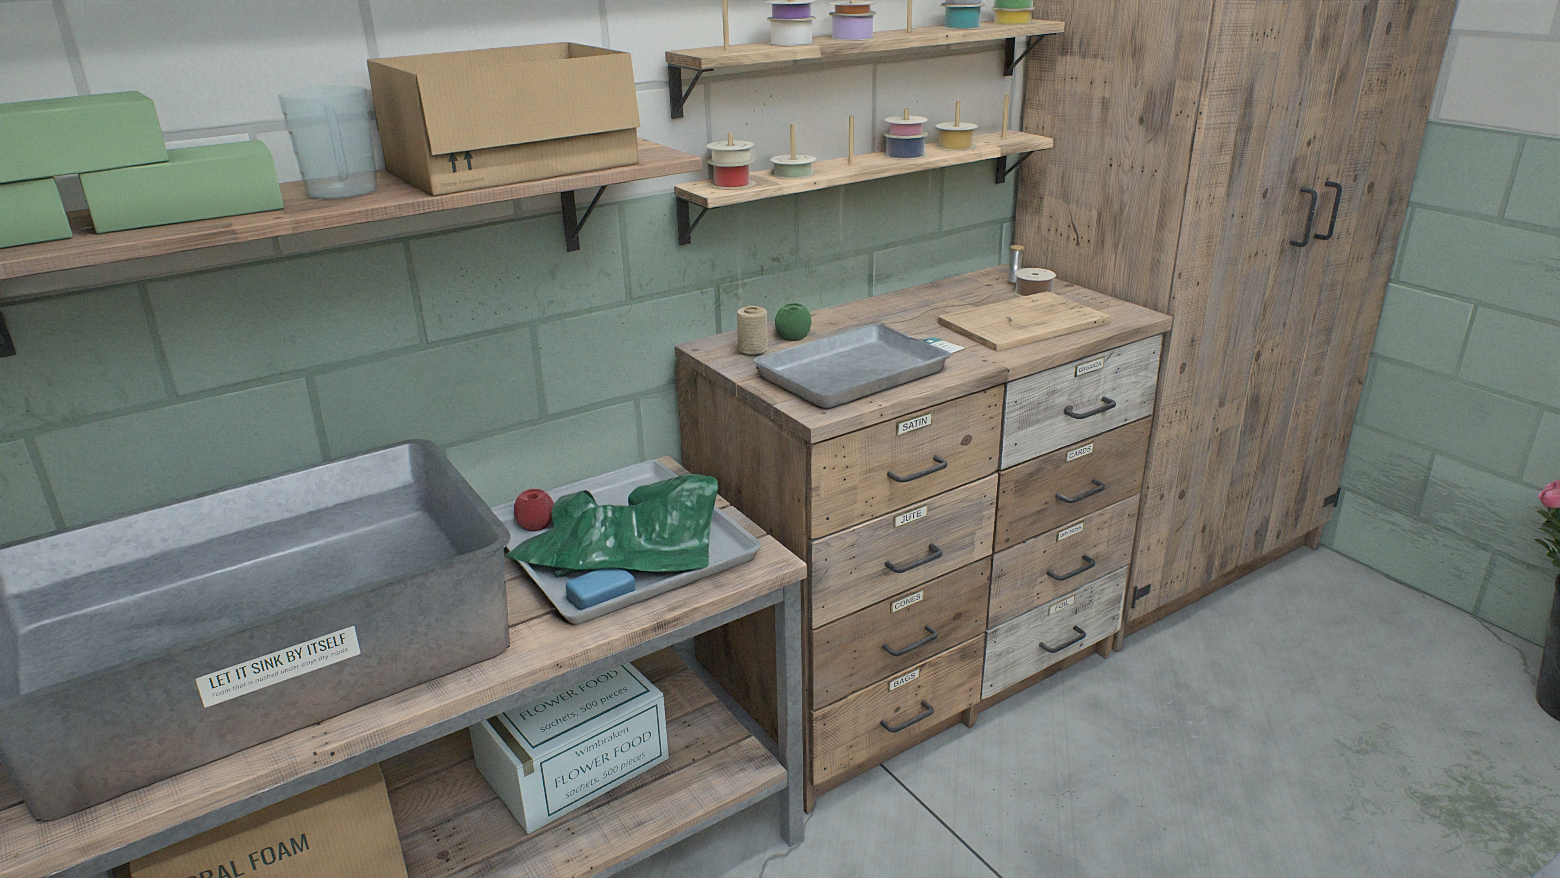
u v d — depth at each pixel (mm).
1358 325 2718
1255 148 2212
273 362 1766
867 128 2261
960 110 2385
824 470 1861
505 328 1973
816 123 2186
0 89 1444
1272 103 2188
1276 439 2695
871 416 1869
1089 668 2628
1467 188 2534
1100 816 2201
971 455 2064
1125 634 2727
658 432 2247
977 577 2215
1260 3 2055
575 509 1933
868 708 2171
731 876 2083
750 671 2269
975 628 2275
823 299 2363
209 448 1759
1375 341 2815
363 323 1825
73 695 1308
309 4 1609
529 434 2078
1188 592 2830
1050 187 2456
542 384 2057
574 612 1699
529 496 1978
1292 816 2191
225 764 1450
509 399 2028
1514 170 2443
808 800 2203
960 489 2082
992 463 2111
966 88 2372
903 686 2209
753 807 2242
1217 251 2267
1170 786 2272
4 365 1560
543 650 1661
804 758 2158
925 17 2242
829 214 2288
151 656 1340
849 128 2127
